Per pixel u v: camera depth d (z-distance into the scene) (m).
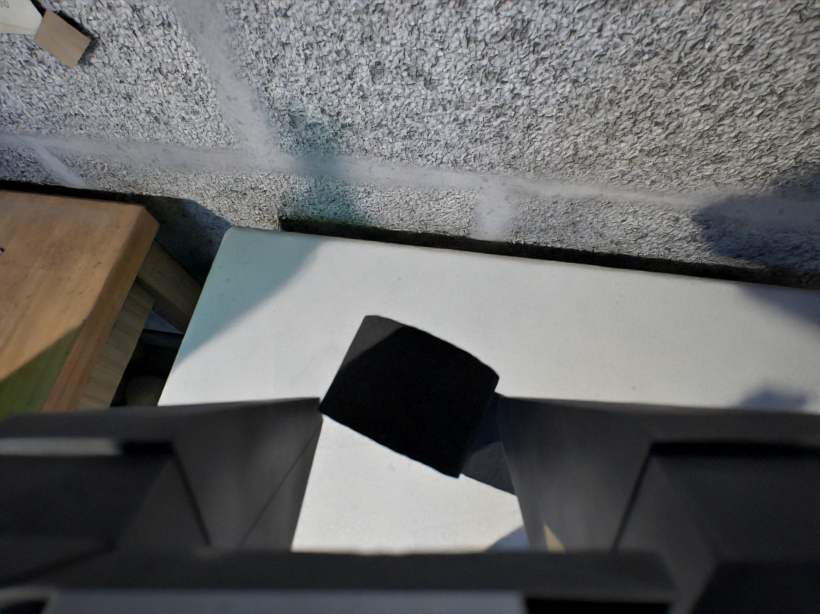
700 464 0.053
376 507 0.307
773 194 0.325
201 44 0.287
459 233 0.437
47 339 0.362
